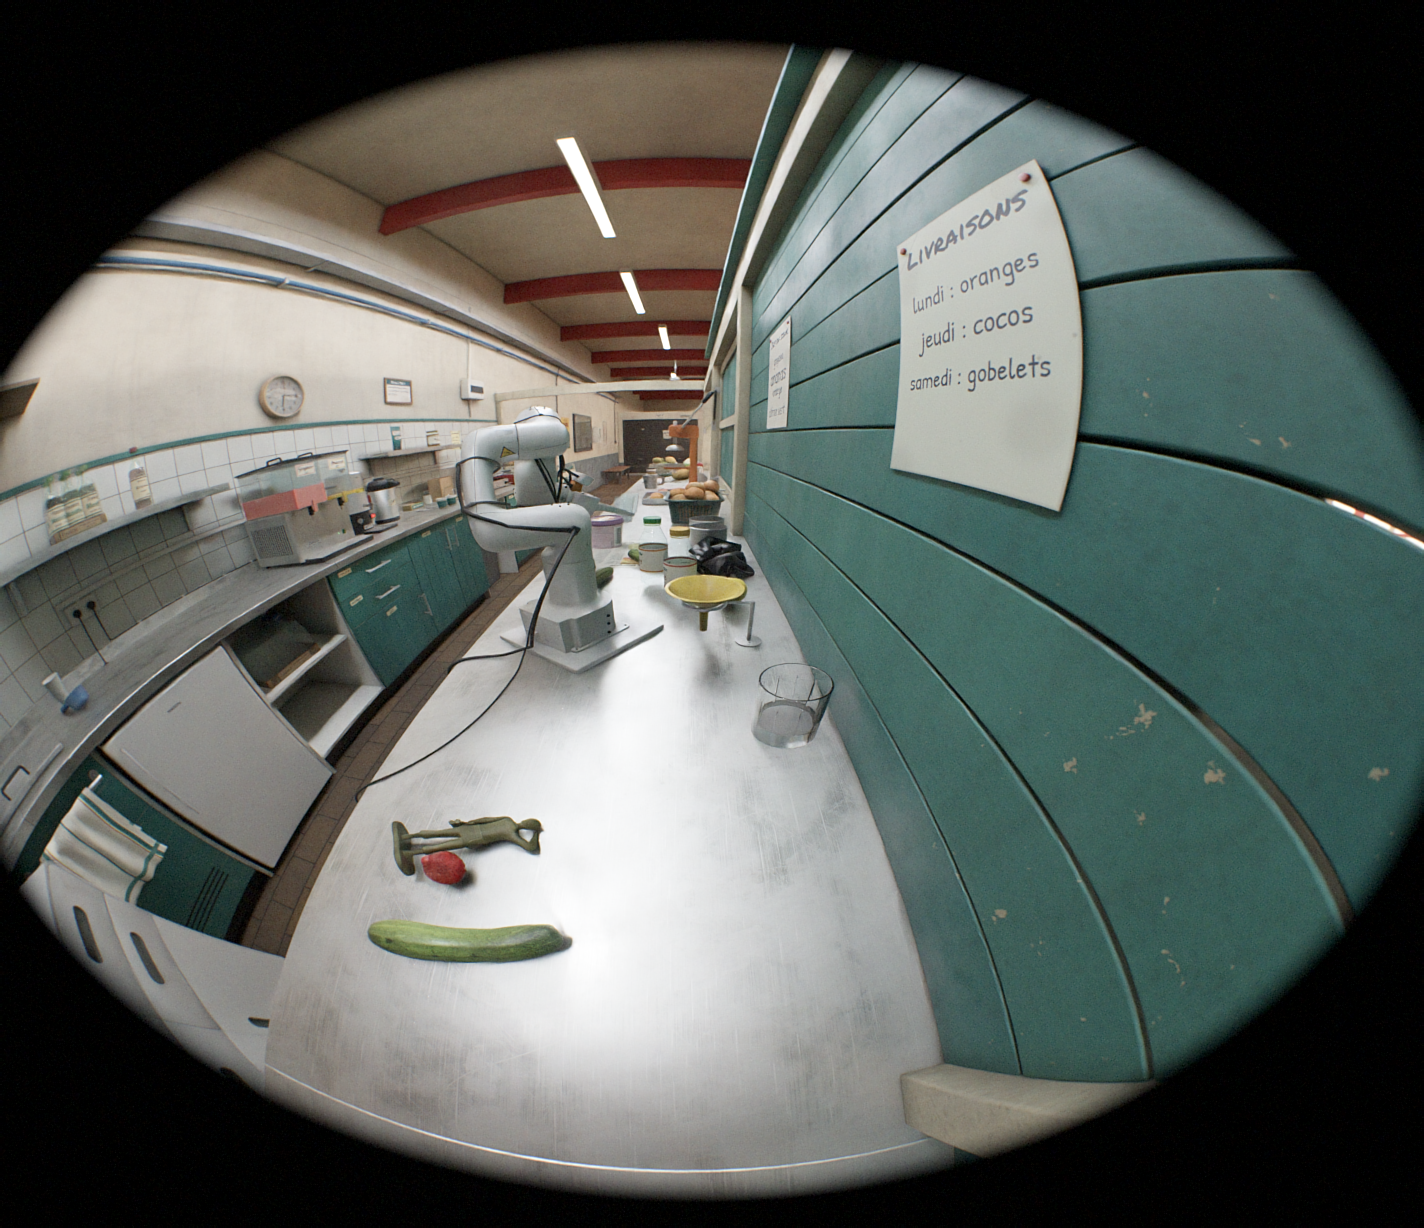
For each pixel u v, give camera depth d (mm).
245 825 651
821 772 434
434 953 168
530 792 395
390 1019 97
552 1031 130
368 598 1538
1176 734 89
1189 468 77
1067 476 145
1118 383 93
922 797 282
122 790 274
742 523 1378
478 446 526
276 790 849
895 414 310
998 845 177
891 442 329
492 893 266
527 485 709
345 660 1534
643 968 207
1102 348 89
